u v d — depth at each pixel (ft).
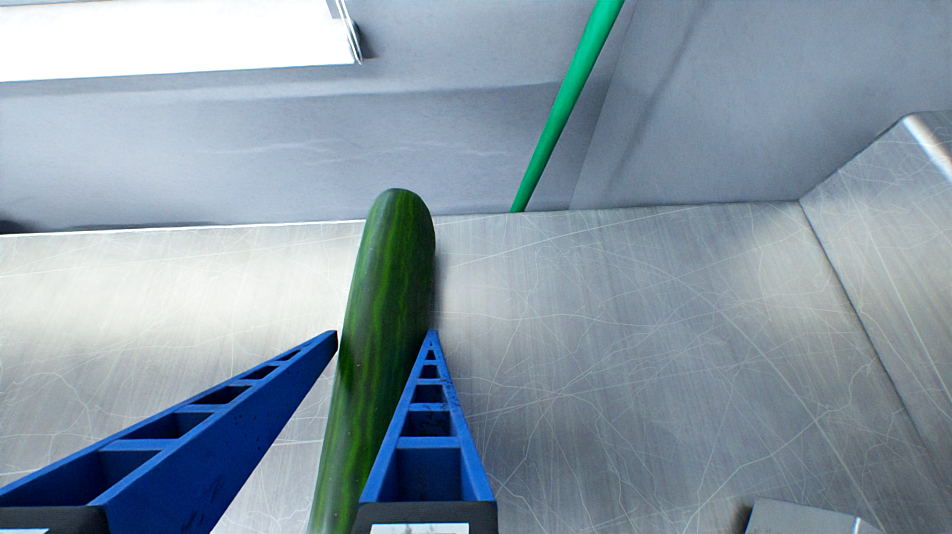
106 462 0.231
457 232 0.652
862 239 0.542
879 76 0.629
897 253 0.498
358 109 1.999
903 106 0.596
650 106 1.464
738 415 0.504
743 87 0.950
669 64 1.308
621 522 0.455
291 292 0.612
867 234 0.535
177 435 0.280
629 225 0.645
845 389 0.513
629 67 1.650
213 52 1.518
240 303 0.607
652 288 0.591
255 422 0.311
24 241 0.679
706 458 0.482
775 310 0.567
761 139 0.896
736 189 0.991
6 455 0.517
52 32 1.609
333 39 1.510
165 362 0.568
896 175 0.495
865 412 0.500
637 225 0.644
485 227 0.655
